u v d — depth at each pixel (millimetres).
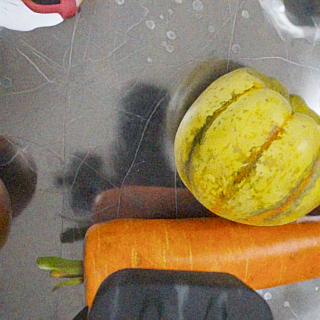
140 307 120
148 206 335
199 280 130
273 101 250
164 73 316
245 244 303
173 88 320
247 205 258
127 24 306
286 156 245
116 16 304
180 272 142
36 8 283
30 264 331
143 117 321
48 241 330
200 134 262
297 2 320
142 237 291
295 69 330
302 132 248
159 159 329
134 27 307
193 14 311
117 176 327
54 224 328
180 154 274
